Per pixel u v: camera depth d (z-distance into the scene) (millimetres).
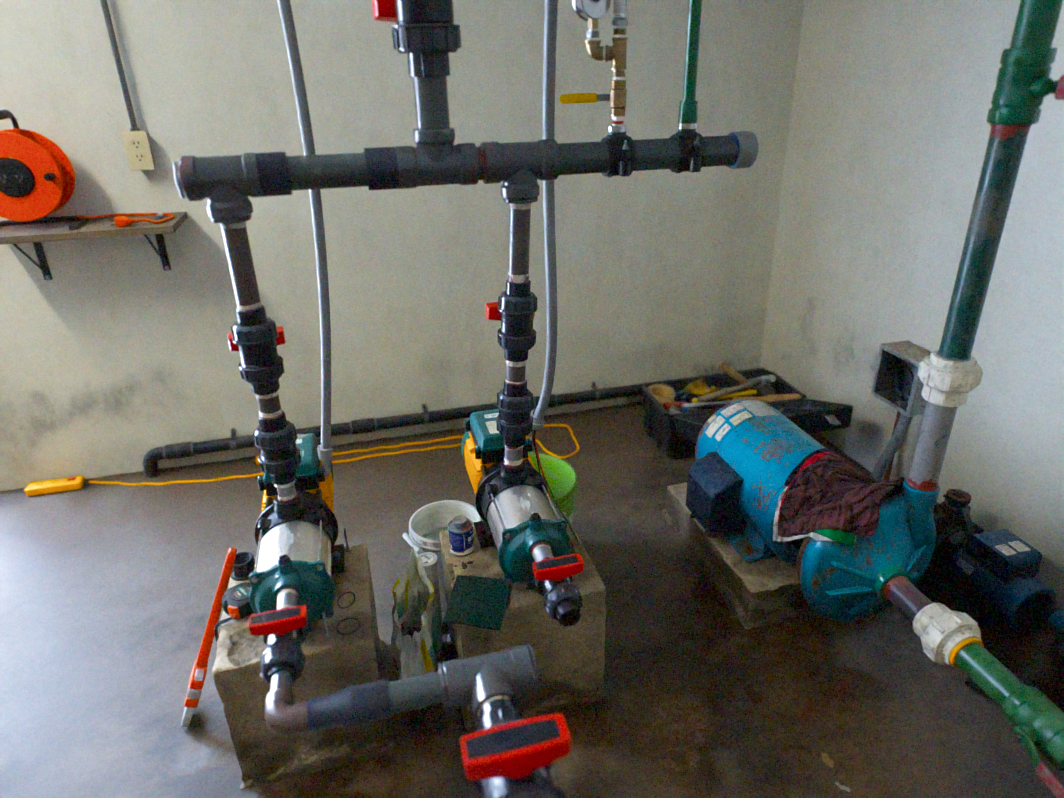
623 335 2995
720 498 1965
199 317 2517
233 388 2652
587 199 2714
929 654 1490
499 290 2769
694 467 2076
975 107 1981
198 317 2516
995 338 2013
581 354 2979
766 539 1884
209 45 2198
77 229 2130
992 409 2053
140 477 2656
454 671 1140
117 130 2225
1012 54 1240
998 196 1330
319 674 1445
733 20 2584
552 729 955
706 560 2101
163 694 1737
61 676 1794
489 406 2904
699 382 2890
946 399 1499
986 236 1363
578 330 2930
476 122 2495
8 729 1653
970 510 2177
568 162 1372
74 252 2331
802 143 2741
